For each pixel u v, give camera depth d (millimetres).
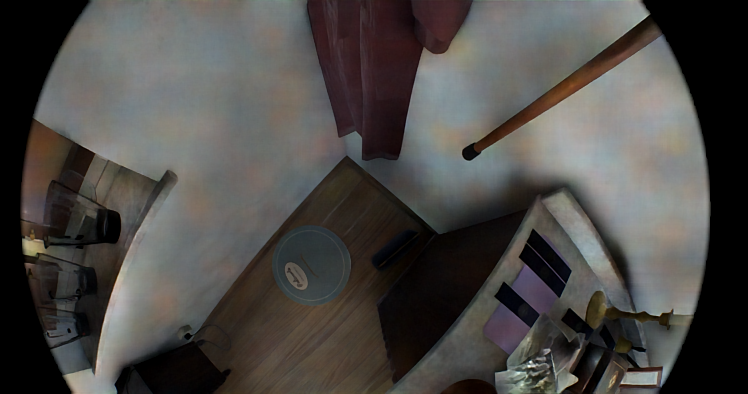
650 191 144
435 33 209
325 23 275
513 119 246
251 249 1057
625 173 180
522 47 203
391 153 635
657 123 89
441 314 448
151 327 580
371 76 316
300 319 1170
